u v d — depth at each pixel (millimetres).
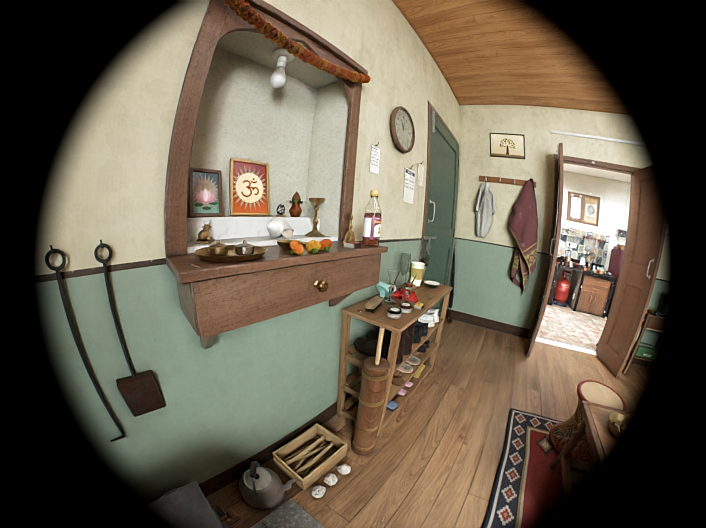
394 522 534
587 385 731
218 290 392
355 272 736
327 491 679
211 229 620
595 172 2532
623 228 2441
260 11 380
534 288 2008
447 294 1490
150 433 391
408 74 1136
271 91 737
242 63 594
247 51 555
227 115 637
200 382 538
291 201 911
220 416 596
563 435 775
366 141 947
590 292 2670
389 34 900
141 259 384
